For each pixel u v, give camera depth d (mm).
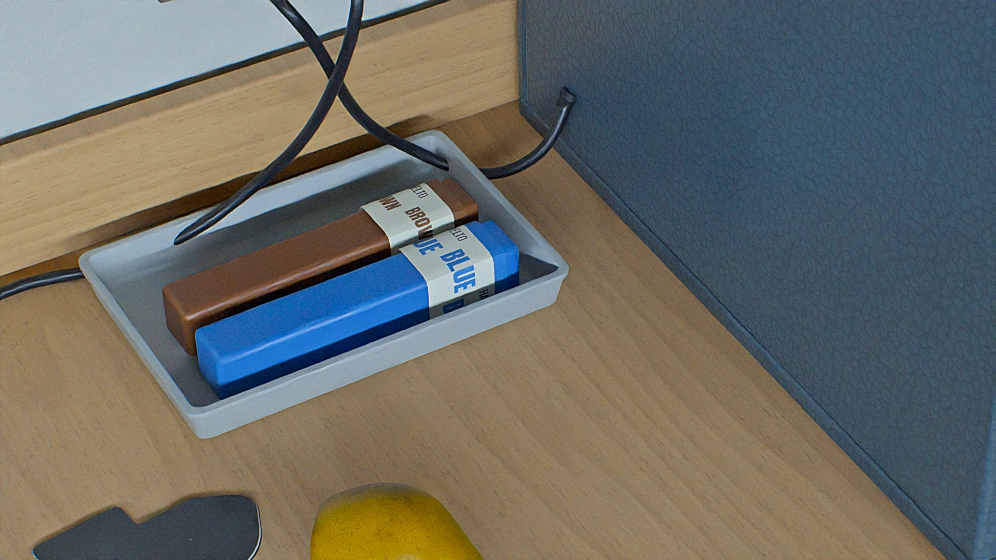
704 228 1292
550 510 1213
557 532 1202
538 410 1266
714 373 1284
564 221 1380
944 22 1036
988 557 1161
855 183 1142
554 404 1269
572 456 1241
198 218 1350
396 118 1427
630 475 1230
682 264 1332
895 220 1122
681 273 1333
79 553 1195
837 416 1231
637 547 1193
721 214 1270
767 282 1250
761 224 1236
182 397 1242
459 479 1230
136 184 1363
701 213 1290
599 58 1336
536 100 1427
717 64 1222
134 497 1226
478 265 1301
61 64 1333
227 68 1388
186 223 1347
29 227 1344
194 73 1379
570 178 1409
